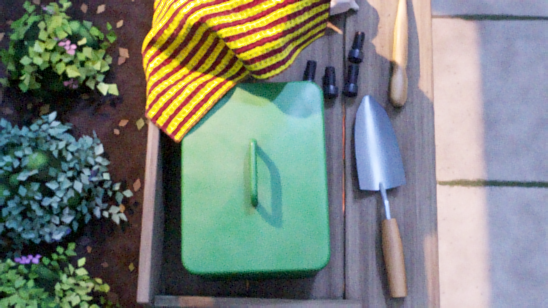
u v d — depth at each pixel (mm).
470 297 2115
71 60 2124
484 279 2127
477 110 2251
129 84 2230
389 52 1394
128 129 2196
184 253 1170
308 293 1286
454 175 2203
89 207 2103
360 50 1376
